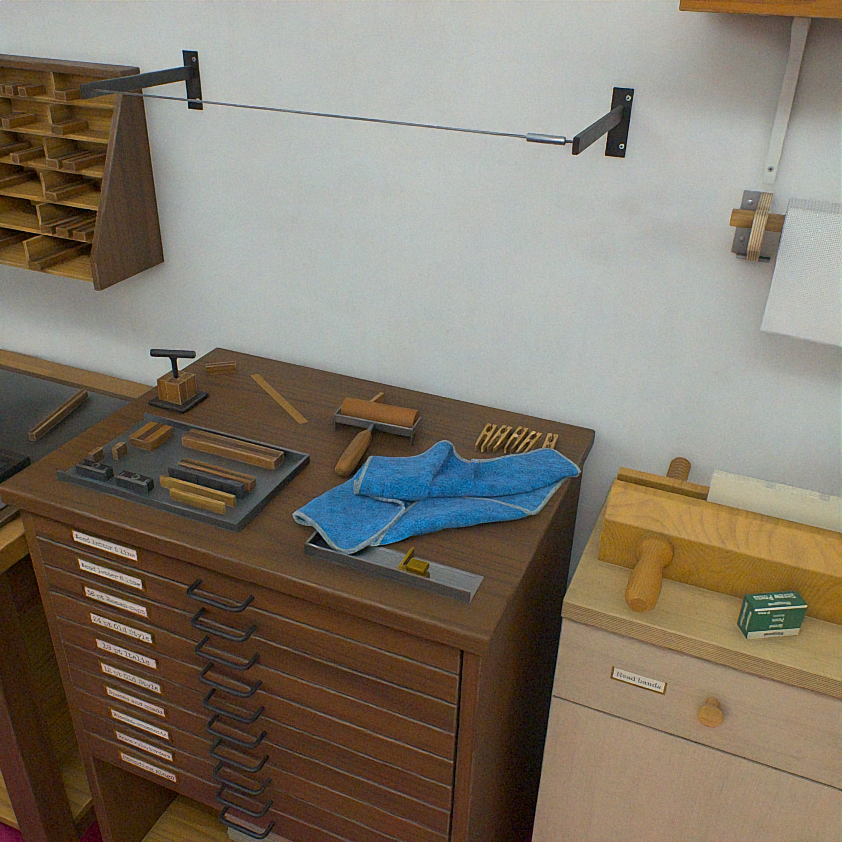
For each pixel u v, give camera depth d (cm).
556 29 114.3
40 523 119.8
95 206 145.4
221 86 137.7
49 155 147.4
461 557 107.0
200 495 116.1
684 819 123.4
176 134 145.1
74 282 169.9
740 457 131.4
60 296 173.2
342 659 107.5
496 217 129.4
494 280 134.2
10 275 176.1
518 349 138.0
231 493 116.3
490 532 111.7
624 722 119.6
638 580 106.4
